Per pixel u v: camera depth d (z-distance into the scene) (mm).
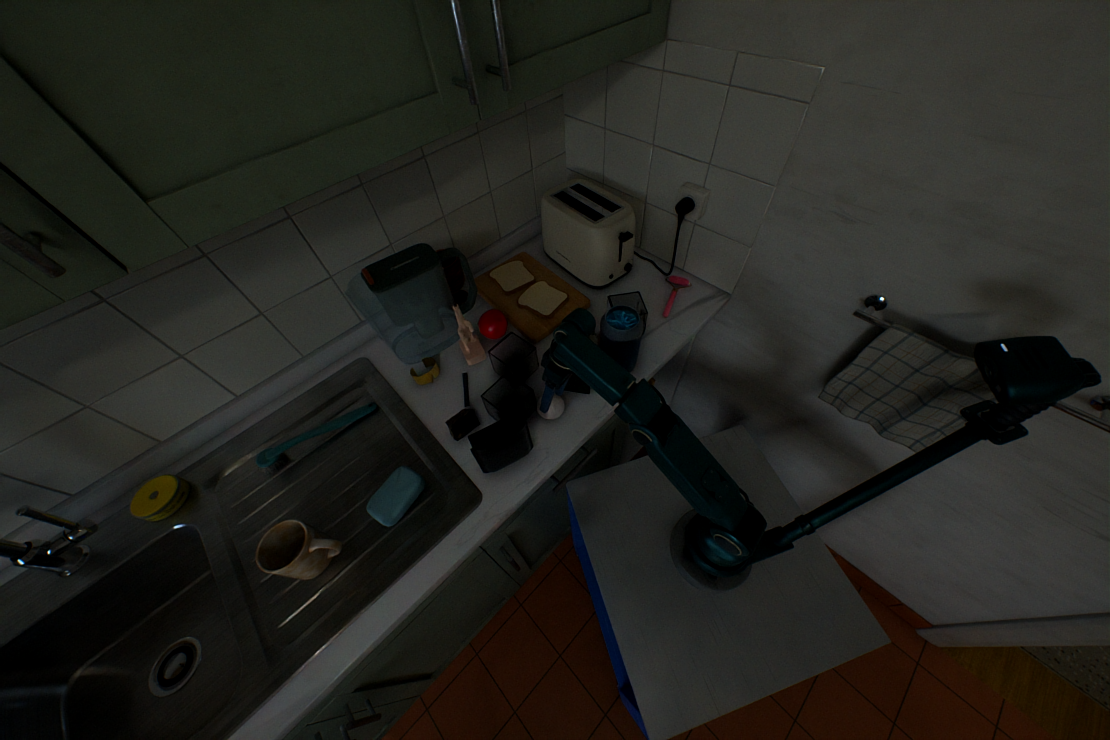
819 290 853
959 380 688
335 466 806
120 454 766
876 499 1085
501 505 730
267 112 418
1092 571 785
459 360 953
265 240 740
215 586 826
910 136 605
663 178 968
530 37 579
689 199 901
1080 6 441
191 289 701
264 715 567
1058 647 1226
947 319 711
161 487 763
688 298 1030
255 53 387
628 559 794
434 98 523
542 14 573
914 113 587
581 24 627
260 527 739
